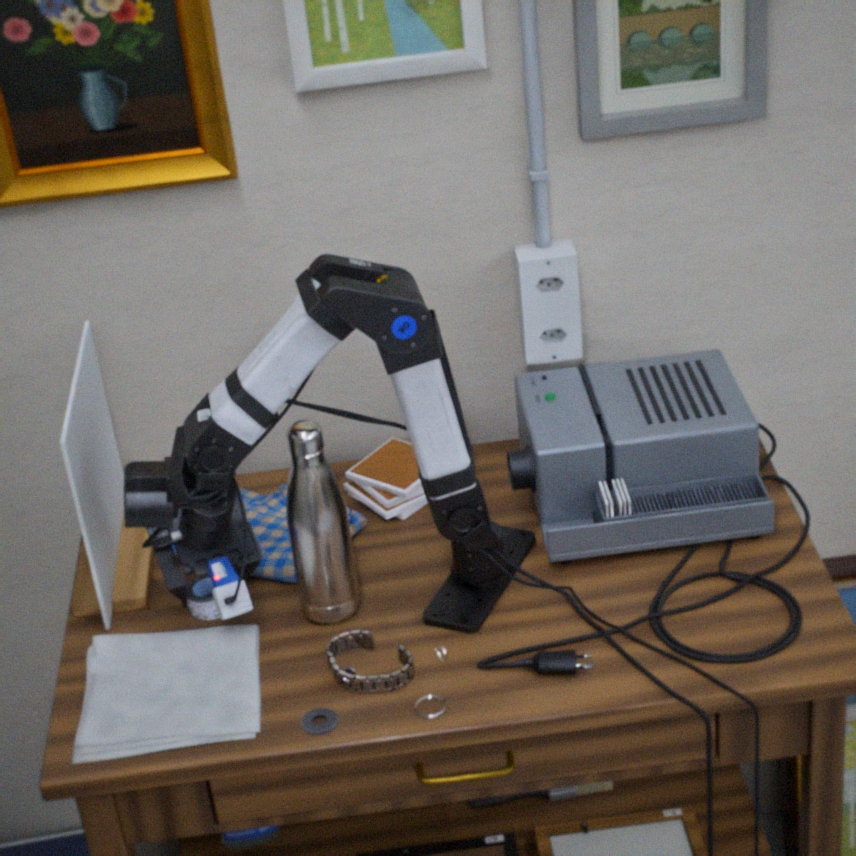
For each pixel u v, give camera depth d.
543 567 1.990
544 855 2.348
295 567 1.910
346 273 1.772
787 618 1.861
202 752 1.763
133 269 2.110
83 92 1.973
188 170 2.023
